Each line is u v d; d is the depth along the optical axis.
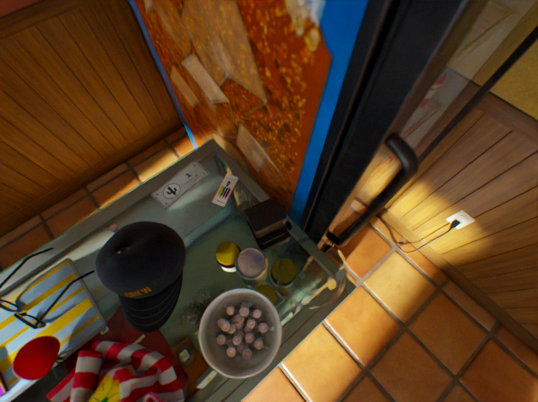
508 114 0.787
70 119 1.393
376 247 1.561
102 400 0.440
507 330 1.372
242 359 0.506
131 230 0.541
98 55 1.267
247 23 0.334
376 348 1.345
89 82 1.326
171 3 0.466
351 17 0.221
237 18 0.344
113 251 0.503
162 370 0.489
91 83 1.335
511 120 0.791
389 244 1.572
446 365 1.313
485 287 1.315
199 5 0.397
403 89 0.228
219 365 0.475
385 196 0.361
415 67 0.208
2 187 1.413
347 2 0.216
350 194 0.406
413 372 1.300
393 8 0.201
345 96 0.282
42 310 0.566
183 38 0.519
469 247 1.234
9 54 1.060
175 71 0.692
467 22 0.183
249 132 0.554
